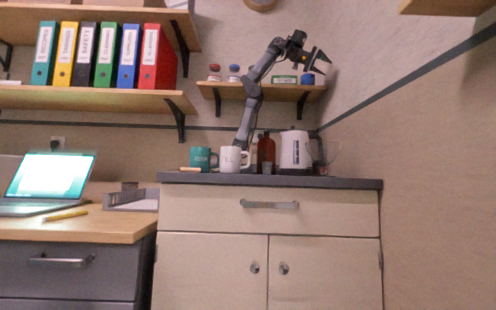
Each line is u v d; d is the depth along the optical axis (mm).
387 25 609
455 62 407
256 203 570
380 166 619
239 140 884
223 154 697
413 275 489
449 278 405
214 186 616
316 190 617
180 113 1148
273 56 913
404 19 544
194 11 1156
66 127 1183
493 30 346
